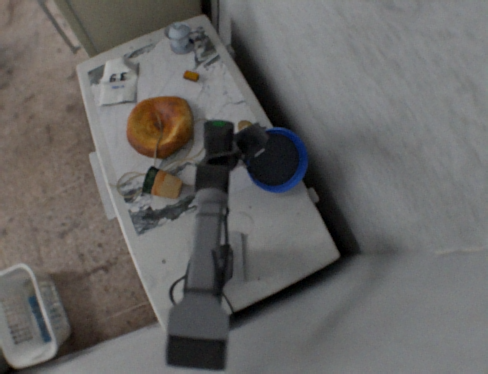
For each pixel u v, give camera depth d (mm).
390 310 377
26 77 1887
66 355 1322
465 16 258
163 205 784
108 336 1424
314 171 960
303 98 801
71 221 1598
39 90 1852
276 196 802
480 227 365
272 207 793
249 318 761
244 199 797
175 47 930
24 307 1407
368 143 595
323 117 740
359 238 826
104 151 823
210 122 510
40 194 1635
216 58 925
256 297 725
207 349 315
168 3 1076
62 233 1575
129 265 1545
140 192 791
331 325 444
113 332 1432
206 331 325
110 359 905
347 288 601
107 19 1002
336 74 593
